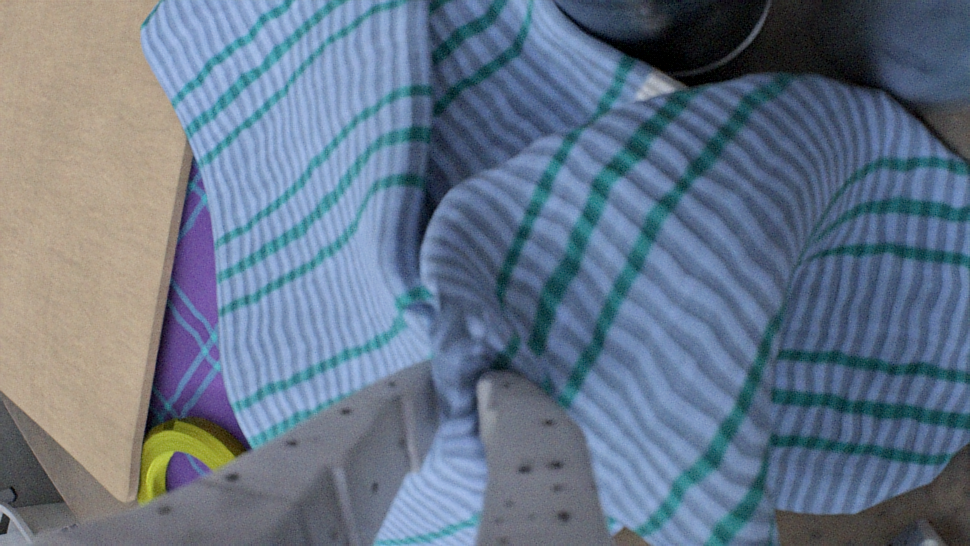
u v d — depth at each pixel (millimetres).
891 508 142
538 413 95
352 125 144
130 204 204
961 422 131
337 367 151
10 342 241
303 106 161
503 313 112
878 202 132
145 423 209
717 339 100
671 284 103
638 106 115
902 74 104
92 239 213
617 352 107
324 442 89
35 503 1710
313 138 157
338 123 149
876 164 126
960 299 129
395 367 135
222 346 175
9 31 226
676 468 103
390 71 139
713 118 112
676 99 114
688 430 101
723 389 99
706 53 131
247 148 180
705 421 99
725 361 99
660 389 103
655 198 106
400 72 137
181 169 195
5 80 229
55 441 245
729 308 100
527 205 117
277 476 82
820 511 145
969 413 130
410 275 118
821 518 149
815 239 125
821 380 142
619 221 108
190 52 179
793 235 106
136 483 211
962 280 128
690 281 102
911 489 137
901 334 135
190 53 179
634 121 113
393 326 132
